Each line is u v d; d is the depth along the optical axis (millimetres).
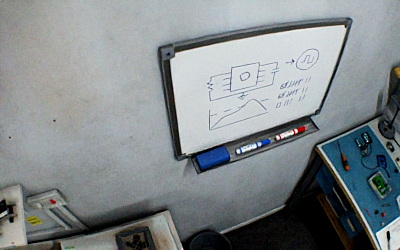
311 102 979
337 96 1051
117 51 552
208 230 1707
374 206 1050
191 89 707
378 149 1253
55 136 651
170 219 1157
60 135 656
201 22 579
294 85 860
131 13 499
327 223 1882
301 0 619
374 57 946
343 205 1145
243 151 950
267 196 1623
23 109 541
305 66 808
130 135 766
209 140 910
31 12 388
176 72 646
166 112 753
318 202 2002
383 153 1235
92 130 692
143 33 545
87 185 864
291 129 1028
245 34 628
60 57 499
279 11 627
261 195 1564
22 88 501
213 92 746
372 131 1331
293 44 716
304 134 1013
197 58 637
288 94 885
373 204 1057
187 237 1669
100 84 597
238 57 682
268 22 643
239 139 969
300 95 916
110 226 1165
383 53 952
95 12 463
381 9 736
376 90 1175
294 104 944
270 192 1588
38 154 668
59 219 936
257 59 712
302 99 939
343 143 1283
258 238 1841
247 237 1848
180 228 1489
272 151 1179
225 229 1826
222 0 553
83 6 441
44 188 786
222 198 1366
